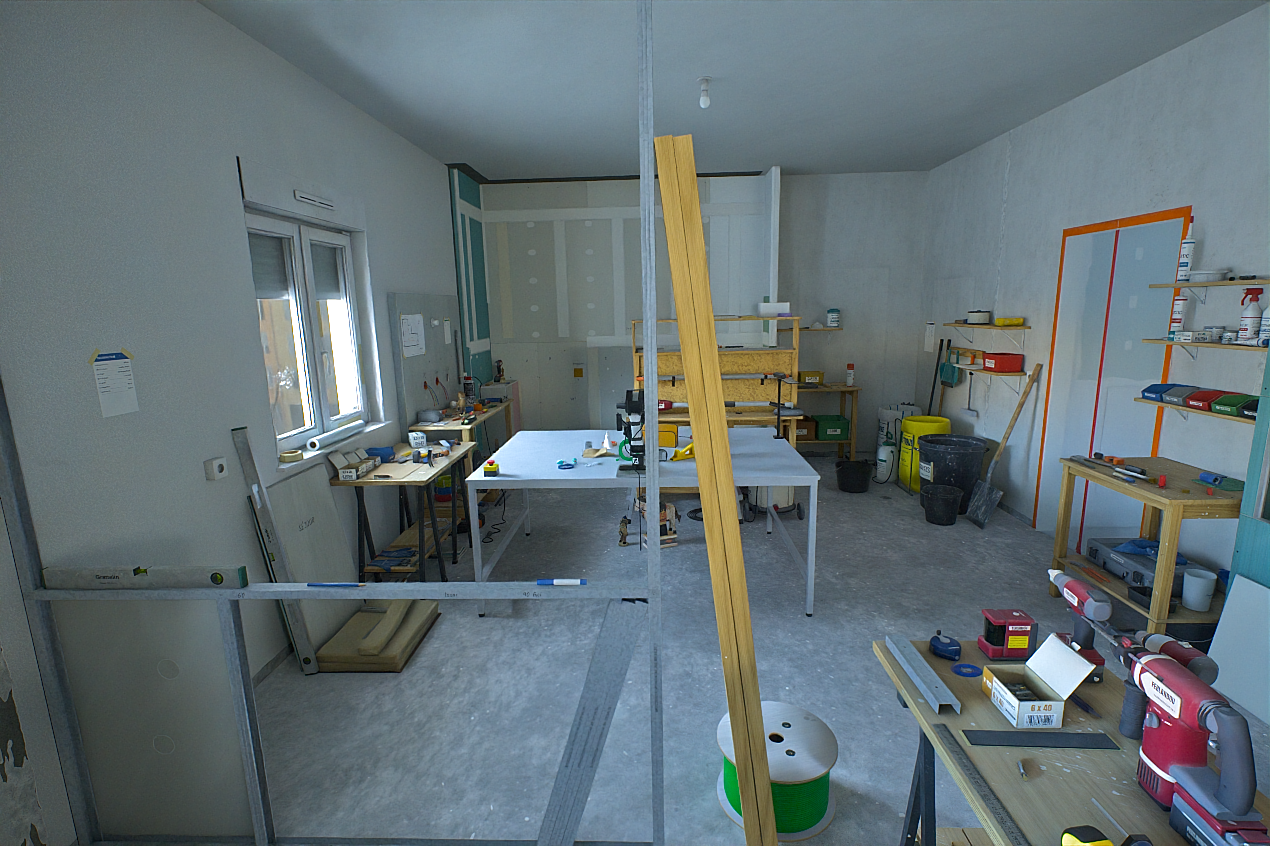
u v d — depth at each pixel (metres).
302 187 3.267
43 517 1.883
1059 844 1.033
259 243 3.205
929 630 3.204
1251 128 2.862
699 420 1.621
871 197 6.313
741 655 1.745
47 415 1.900
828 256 6.440
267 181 2.974
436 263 5.267
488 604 3.599
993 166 5.054
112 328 2.130
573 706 2.661
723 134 4.732
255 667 2.851
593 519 4.999
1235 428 2.964
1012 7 2.769
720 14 2.771
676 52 3.176
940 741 1.280
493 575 3.990
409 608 3.385
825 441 6.338
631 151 5.185
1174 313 3.203
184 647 1.879
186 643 1.876
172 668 1.895
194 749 1.947
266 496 2.778
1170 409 3.340
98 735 1.952
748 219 6.342
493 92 3.698
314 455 3.283
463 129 4.440
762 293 6.477
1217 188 3.040
